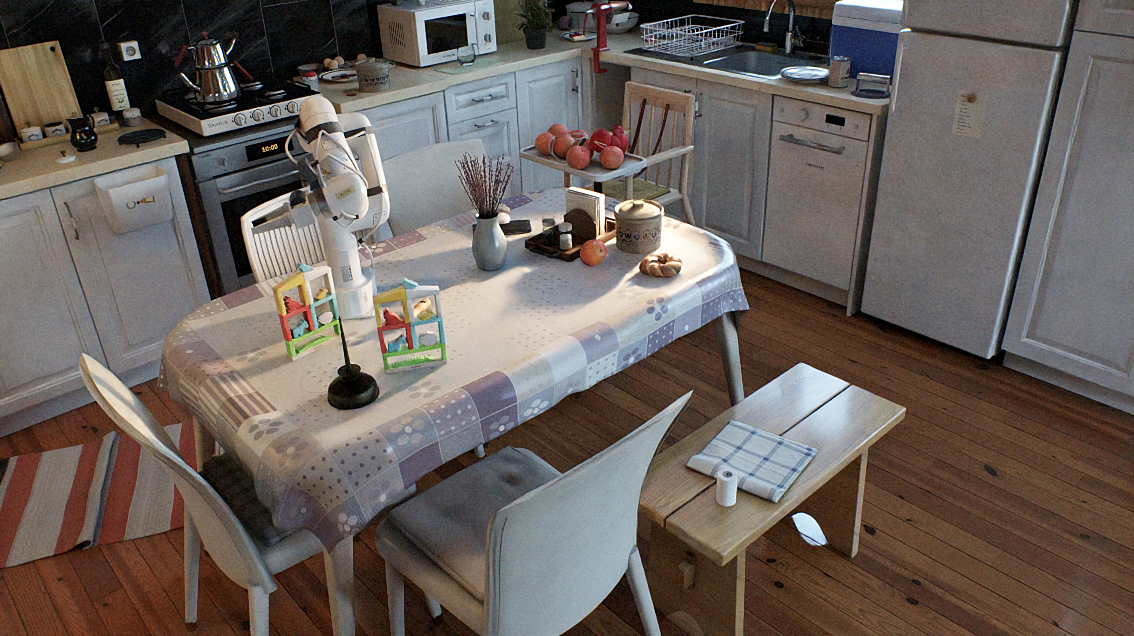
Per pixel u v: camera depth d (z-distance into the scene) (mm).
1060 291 2877
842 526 2354
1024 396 3019
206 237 3291
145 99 3467
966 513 2507
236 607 2288
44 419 3098
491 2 4005
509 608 1602
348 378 1780
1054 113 2758
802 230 3605
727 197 3845
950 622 2157
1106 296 2767
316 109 1904
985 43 2759
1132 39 2456
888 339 3400
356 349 1991
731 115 3668
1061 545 2373
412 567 1771
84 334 3047
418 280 2301
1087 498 2538
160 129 3104
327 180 1857
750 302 3714
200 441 2261
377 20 4049
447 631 2198
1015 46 2698
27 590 2357
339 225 2030
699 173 3918
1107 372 2847
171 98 3421
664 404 3062
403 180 2891
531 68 4044
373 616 2249
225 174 3229
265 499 1697
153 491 2720
